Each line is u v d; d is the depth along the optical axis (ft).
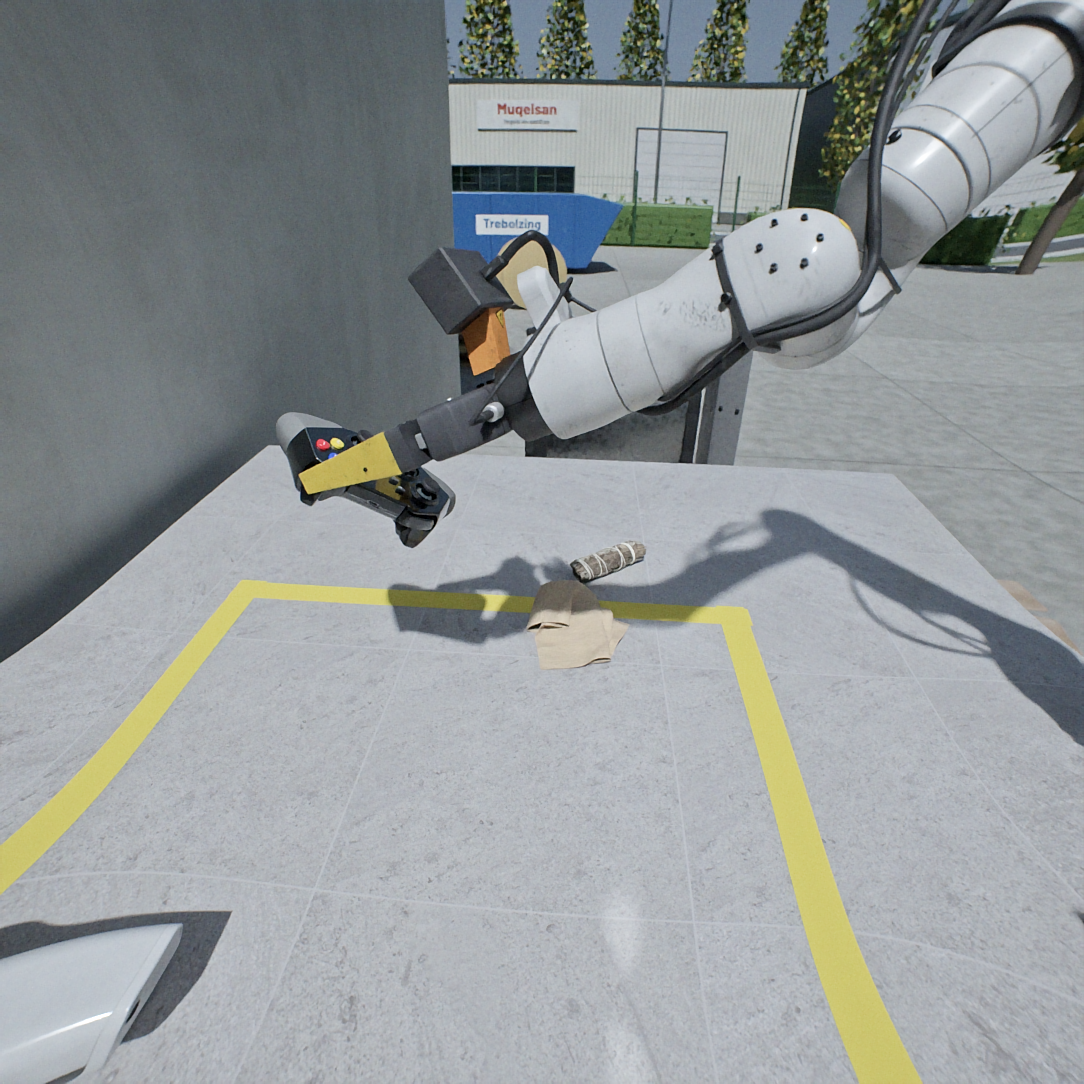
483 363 1.428
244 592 2.696
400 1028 1.284
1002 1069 1.329
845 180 1.176
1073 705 2.160
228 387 4.058
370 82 6.213
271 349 4.608
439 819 1.744
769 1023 1.307
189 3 3.582
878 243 1.084
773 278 1.089
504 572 2.871
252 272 4.248
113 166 2.955
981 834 1.705
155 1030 1.318
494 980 1.366
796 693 2.205
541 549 3.059
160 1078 1.268
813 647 2.431
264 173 4.284
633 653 2.385
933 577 2.884
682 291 1.206
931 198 1.074
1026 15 1.046
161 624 2.484
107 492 2.993
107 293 2.913
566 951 1.427
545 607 2.493
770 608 2.657
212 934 1.443
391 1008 1.314
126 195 3.019
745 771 1.903
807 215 1.065
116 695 2.123
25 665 2.251
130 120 3.075
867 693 2.202
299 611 2.586
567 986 1.357
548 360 1.309
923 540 3.199
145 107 3.172
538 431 1.421
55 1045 1.184
